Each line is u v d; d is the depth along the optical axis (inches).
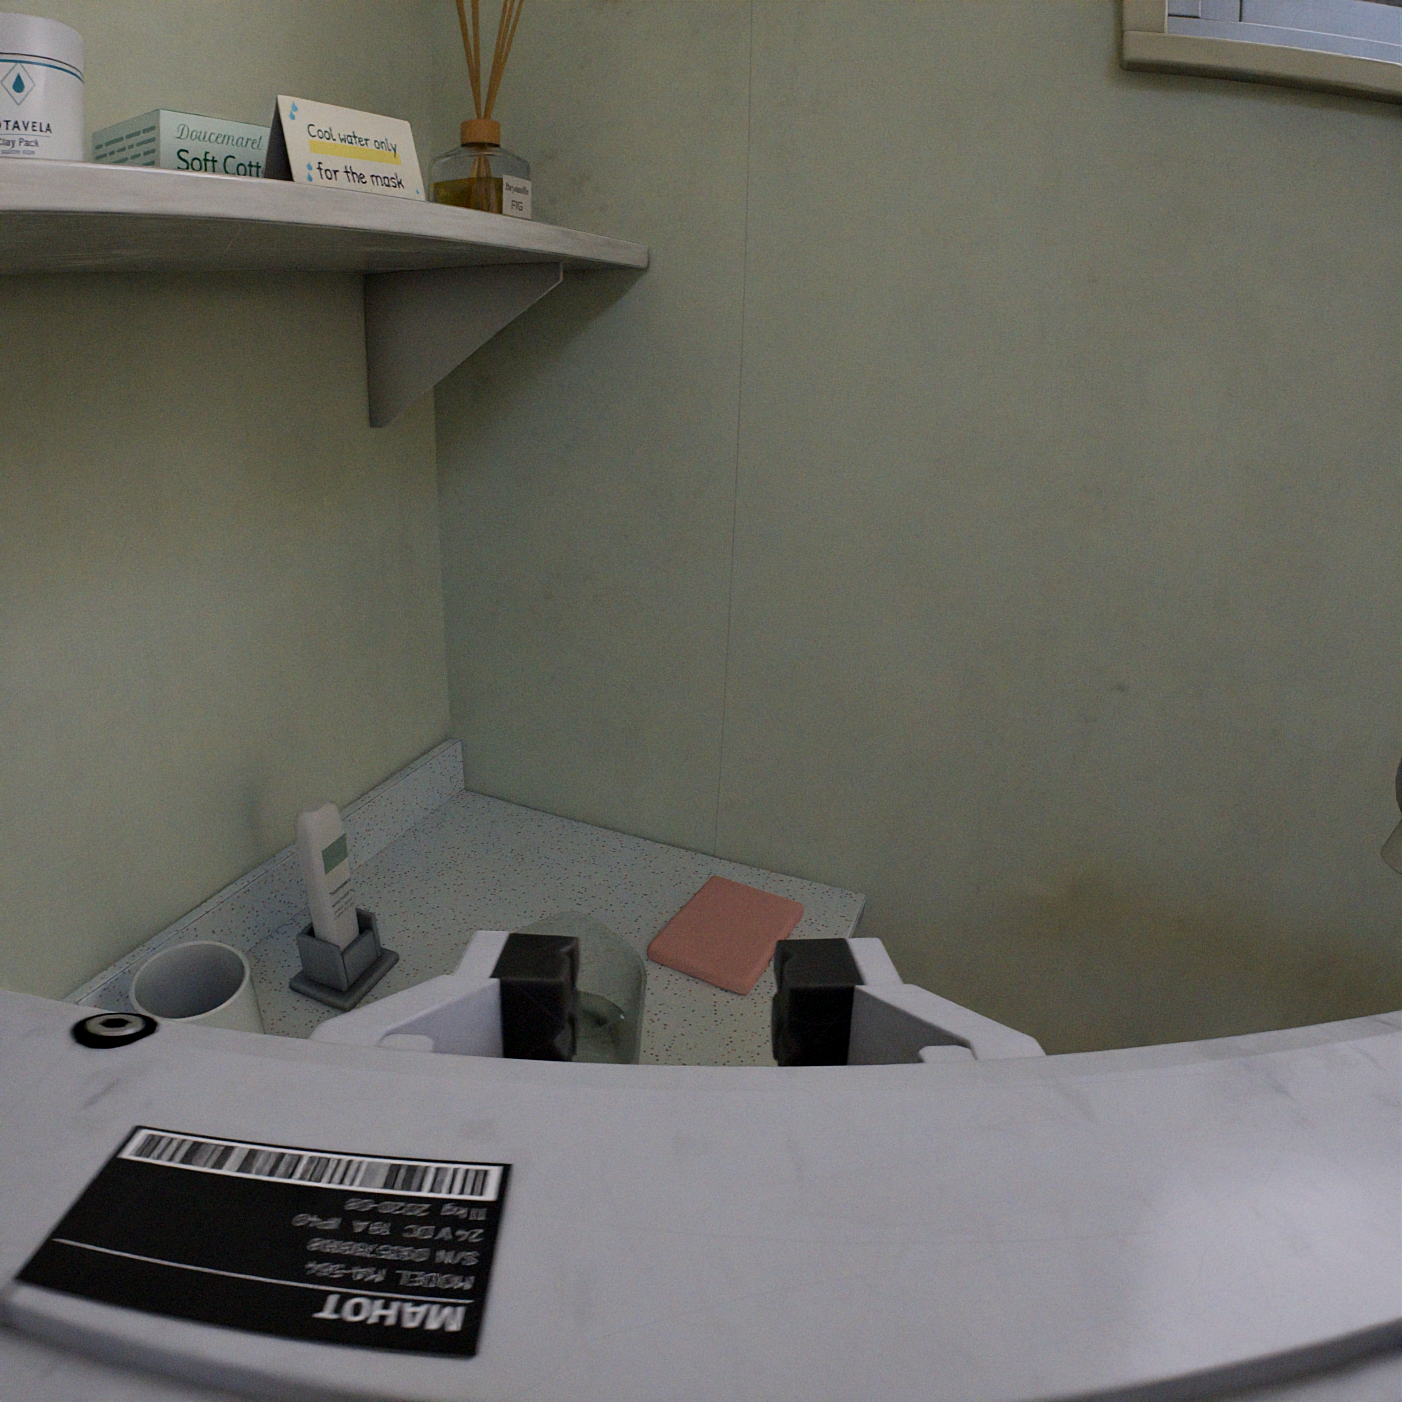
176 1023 2.96
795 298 25.05
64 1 15.19
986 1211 2.03
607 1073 2.81
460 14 22.76
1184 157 19.17
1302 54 16.23
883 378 24.77
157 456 21.21
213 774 24.86
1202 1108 2.34
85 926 21.04
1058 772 26.21
